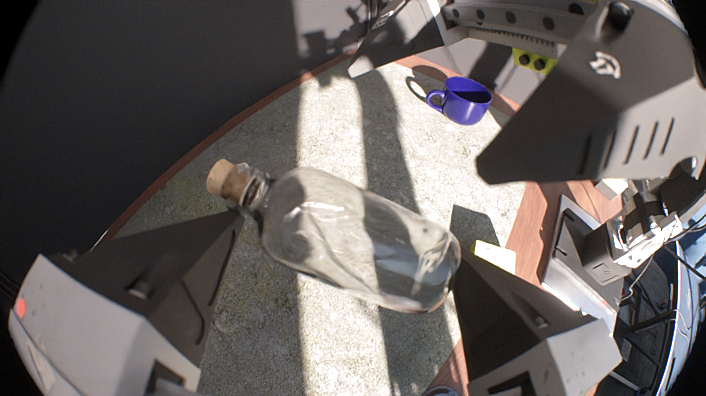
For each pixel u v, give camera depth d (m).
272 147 0.448
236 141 0.461
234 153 0.442
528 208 0.374
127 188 0.354
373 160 0.428
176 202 0.378
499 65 0.527
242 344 0.258
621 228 0.223
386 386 0.234
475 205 0.377
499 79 0.555
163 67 0.305
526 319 0.053
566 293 0.274
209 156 0.439
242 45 0.413
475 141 0.463
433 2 0.102
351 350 0.261
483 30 0.104
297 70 0.581
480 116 0.441
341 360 0.254
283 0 0.410
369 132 0.469
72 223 0.254
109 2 0.149
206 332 0.058
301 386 0.233
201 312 0.055
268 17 0.414
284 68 0.543
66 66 0.144
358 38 0.685
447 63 0.632
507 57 0.495
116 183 0.326
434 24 0.110
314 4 0.478
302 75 0.605
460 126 0.488
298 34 0.507
